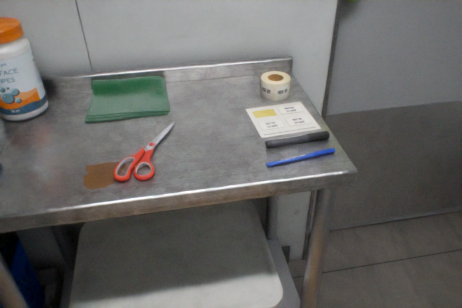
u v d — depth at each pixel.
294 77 1.128
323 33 1.142
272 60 1.123
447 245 1.783
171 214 1.335
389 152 1.618
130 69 1.075
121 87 1.038
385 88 1.435
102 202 0.739
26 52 0.892
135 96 1.031
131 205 0.750
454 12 1.313
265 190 0.792
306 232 1.621
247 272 1.153
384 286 1.619
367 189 1.718
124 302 1.078
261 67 1.128
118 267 1.166
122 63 1.083
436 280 1.642
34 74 0.926
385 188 1.736
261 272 1.154
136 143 0.881
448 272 1.672
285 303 1.289
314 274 1.021
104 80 1.039
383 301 1.567
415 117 1.537
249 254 1.203
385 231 1.847
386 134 1.559
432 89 1.477
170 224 1.297
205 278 1.137
